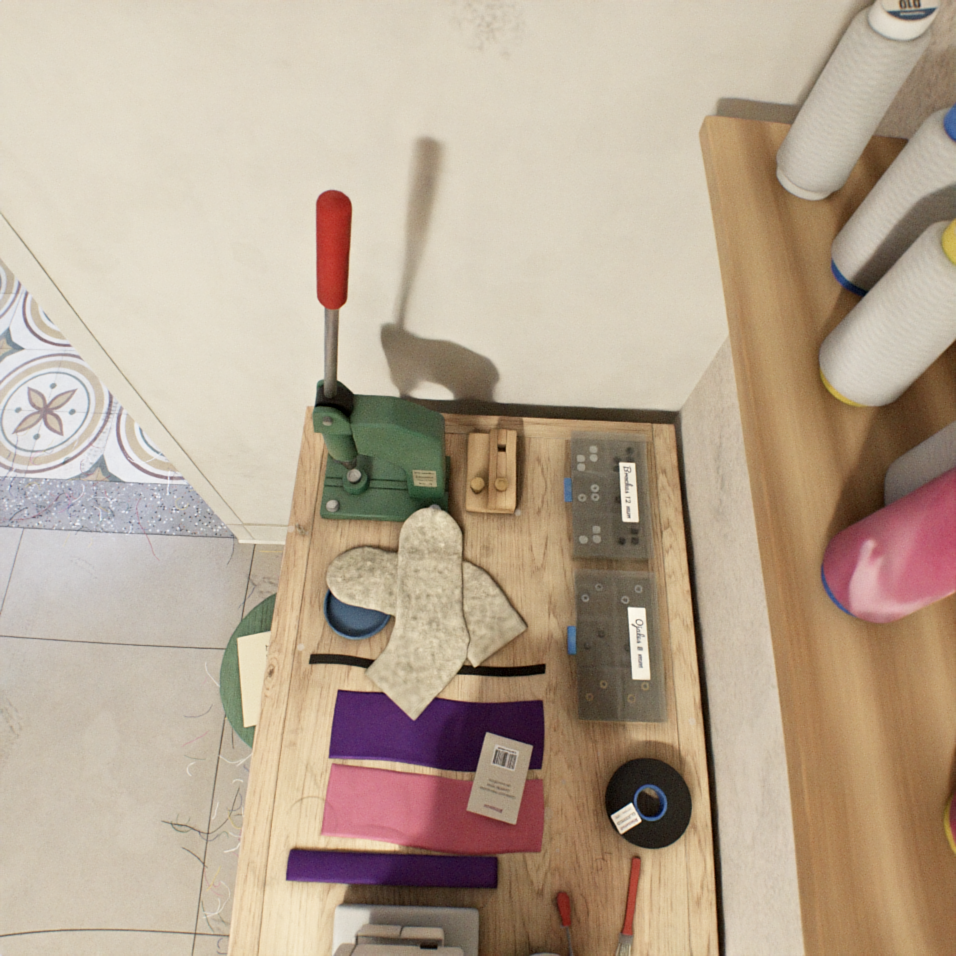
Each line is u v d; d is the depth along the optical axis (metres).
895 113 0.525
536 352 0.922
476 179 0.660
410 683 0.838
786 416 0.396
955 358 0.421
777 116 0.581
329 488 0.925
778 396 0.401
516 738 0.828
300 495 0.938
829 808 0.313
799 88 0.554
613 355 0.925
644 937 0.750
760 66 0.538
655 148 0.620
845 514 0.373
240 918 0.736
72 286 0.817
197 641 1.593
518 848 0.781
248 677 1.124
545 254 0.751
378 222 0.715
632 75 0.553
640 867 0.779
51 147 0.626
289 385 1.021
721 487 0.874
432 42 0.532
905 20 0.361
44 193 0.678
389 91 0.574
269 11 0.508
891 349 0.349
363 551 0.901
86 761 1.474
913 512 0.283
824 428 0.394
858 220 0.404
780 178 0.471
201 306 0.853
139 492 1.731
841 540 0.338
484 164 0.643
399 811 0.788
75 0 0.507
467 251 0.750
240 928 0.732
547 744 0.828
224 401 1.071
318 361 0.959
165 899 1.378
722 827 0.817
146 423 1.140
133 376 1.009
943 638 0.348
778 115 0.580
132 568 1.653
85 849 1.405
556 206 0.688
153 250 0.760
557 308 0.836
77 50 0.539
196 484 1.379
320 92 0.575
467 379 0.989
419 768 0.809
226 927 1.365
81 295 0.834
